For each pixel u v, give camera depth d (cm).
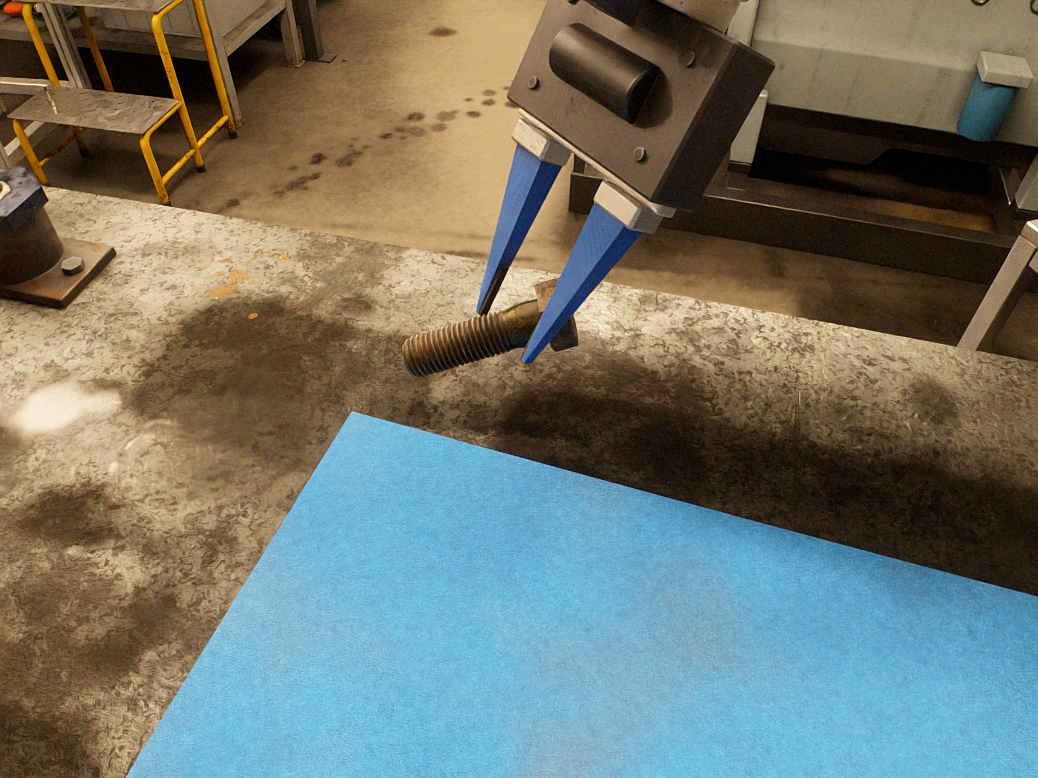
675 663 35.4
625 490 41.7
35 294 51.3
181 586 38.1
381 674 34.9
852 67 179.3
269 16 243.6
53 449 43.6
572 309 38.9
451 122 242.4
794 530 40.6
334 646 35.8
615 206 35.5
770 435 44.8
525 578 38.2
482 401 46.4
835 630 36.5
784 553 39.2
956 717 33.7
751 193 197.3
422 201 213.9
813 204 194.5
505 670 35.1
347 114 245.5
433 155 229.6
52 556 39.1
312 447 44.0
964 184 223.5
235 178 221.2
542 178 39.9
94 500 41.4
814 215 192.5
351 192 216.6
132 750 32.8
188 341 49.5
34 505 41.1
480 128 240.1
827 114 192.4
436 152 230.7
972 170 228.7
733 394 46.9
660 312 51.7
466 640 36.1
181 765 32.1
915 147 192.3
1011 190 200.7
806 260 198.6
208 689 34.3
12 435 44.3
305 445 44.1
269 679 34.7
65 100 206.0
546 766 32.3
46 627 36.5
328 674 34.9
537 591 37.8
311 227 205.8
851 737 33.1
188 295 52.5
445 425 45.1
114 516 40.7
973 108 170.9
